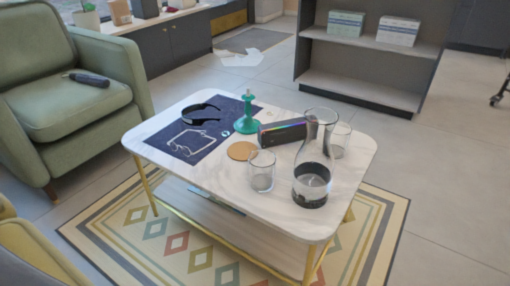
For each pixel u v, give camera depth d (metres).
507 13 2.439
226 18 3.342
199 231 1.167
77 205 1.296
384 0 1.733
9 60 1.249
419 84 1.867
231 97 1.205
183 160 0.876
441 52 1.493
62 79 1.379
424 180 1.380
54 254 0.657
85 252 1.096
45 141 1.118
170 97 2.129
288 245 0.945
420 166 1.462
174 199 1.118
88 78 1.294
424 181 1.375
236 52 2.875
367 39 1.758
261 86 2.245
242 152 0.897
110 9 1.986
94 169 1.494
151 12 2.197
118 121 1.393
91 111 1.223
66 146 1.214
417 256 1.060
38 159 1.127
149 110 1.509
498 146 1.582
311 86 2.095
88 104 1.230
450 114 1.864
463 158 1.506
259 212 0.713
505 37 2.529
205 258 1.069
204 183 0.798
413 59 1.811
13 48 1.256
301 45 1.993
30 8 1.285
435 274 1.003
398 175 1.412
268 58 2.734
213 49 2.978
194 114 1.095
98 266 1.048
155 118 1.082
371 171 1.440
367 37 1.791
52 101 1.194
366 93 1.907
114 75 1.437
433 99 2.032
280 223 0.685
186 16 2.439
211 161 0.874
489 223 1.170
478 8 2.532
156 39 2.261
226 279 1.002
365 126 1.768
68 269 0.628
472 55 2.728
